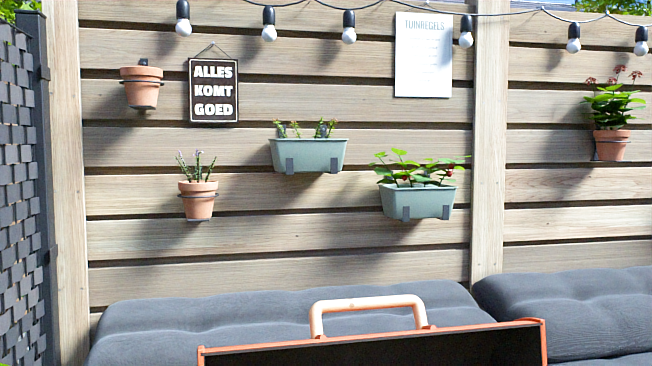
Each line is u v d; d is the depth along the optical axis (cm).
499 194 173.7
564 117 179.2
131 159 148.4
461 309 149.3
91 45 143.4
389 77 163.9
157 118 149.3
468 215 174.0
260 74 155.7
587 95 180.5
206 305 146.1
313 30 157.1
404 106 165.5
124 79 137.6
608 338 146.3
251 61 153.7
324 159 147.5
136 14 145.5
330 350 75.1
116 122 148.7
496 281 166.0
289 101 157.3
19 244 123.4
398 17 162.0
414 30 163.6
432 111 167.7
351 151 163.0
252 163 156.3
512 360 78.6
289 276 161.8
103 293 149.7
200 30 151.7
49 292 139.0
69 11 140.0
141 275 151.7
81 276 146.3
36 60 133.7
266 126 158.4
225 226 156.0
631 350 149.6
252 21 152.8
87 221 147.4
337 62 159.6
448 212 155.8
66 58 140.8
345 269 165.8
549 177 179.5
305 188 160.6
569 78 178.1
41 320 138.0
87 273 147.3
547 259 182.2
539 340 72.0
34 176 133.6
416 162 153.7
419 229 170.4
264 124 158.2
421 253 171.3
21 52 127.2
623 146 172.1
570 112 179.6
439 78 166.8
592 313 151.2
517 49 172.7
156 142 149.6
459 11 167.2
